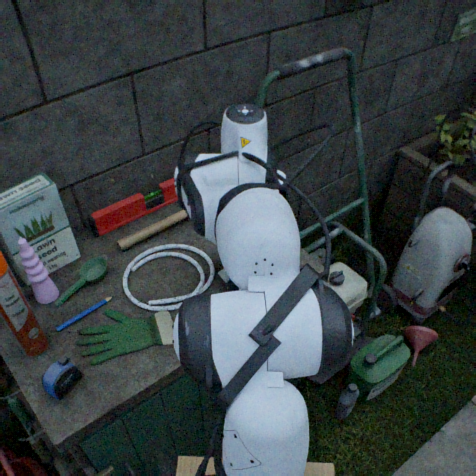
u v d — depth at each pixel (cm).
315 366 53.1
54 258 118.5
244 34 122.3
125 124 118.0
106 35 99.5
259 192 58.5
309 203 71.5
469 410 186.3
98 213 125.3
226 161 78.8
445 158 206.0
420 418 183.4
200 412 132.3
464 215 200.6
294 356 51.5
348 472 170.2
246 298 52.2
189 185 70.5
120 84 109.8
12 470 136.2
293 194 185.2
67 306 114.1
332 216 161.2
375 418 182.3
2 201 101.7
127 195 133.3
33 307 113.7
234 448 52.6
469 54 200.3
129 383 101.8
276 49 132.6
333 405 186.2
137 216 133.1
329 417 182.9
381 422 182.3
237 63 127.5
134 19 101.0
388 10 150.1
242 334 50.4
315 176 187.0
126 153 123.9
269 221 52.4
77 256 123.4
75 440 97.0
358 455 174.2
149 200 132.9
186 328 50.8
